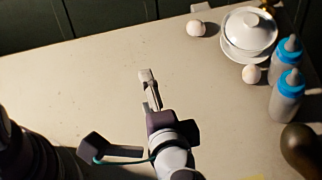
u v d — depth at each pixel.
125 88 0.896
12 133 0.629
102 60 0.928
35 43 1.100
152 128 0.535
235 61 0.884
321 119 0.844
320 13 1.261
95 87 0.900
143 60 0.923
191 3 1.109
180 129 0.548
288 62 0.797
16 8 0.987
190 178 0.459
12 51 1.103
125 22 1.113
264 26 0.857
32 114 0.880
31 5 0.991
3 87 0.912
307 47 1.398
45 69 0.926
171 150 0.505
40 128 0.866
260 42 0.849
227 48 0.906
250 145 0.829
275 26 0.868
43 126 0.868
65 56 0.937
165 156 0.500
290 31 0.937
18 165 0.629
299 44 0.797
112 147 0.513
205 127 0.850
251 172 0.806
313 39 1.368
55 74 0.919
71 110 0.880
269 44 0.851
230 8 0.971
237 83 0.888
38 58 0.939
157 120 0.538
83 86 0.903
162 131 0.534
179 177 0.461
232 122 0.852
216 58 0.916
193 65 0.912
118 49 0.938
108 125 0.862
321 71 1.551
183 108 0.870
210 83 0.891
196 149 0.831
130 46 0.940
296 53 0.789
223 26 0.875
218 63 0.911
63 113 0.878
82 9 1.041
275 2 0.880
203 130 0.847
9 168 0.616
